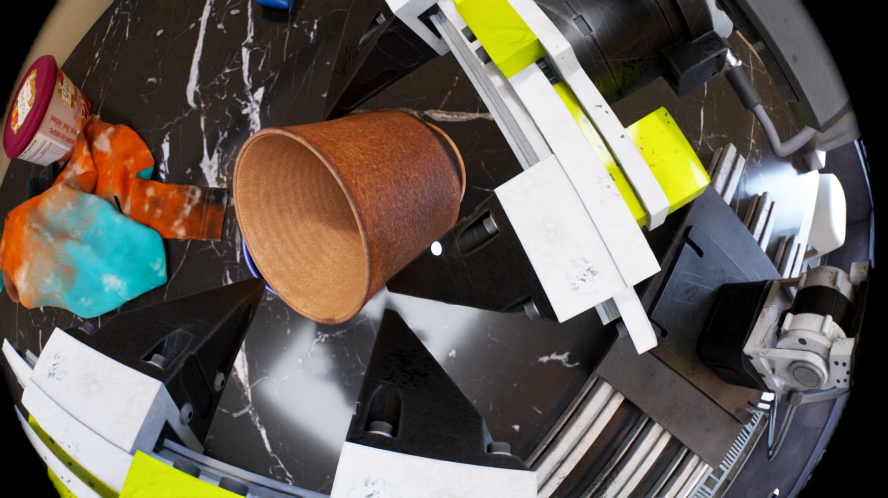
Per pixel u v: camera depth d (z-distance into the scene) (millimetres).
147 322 98
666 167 117
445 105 375
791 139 100
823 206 947
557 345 363
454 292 138
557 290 109
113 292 306
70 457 59
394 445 83
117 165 315
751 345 258
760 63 442
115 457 60
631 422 363
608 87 117
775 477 924
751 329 269
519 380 357
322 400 337
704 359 320
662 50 107
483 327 358
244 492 60
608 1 99
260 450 326
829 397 197
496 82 132
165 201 337
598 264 104
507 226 120
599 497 325
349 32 168
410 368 112
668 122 117
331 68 368
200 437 101
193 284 335
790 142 100
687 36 102
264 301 341
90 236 290
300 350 340
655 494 346
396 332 129
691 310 333
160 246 325
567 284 108
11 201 310
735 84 108
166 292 331
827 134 378
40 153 268
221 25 362
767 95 435
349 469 75
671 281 333
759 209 379
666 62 109
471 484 77
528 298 121
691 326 331
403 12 145
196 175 345
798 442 924
